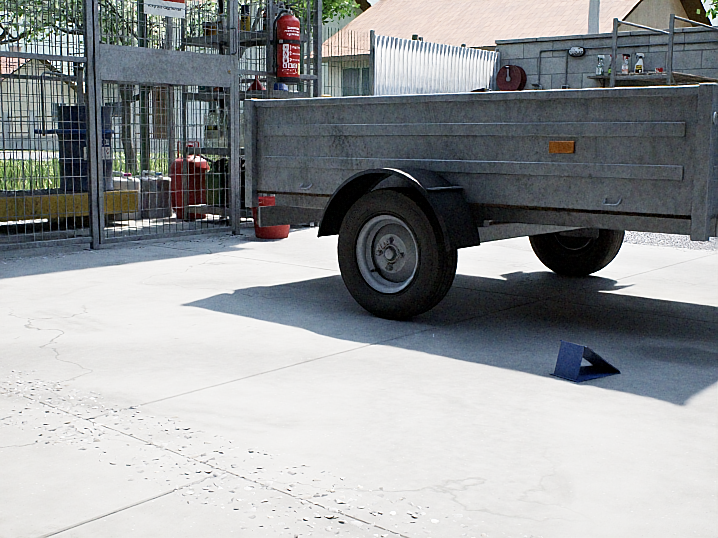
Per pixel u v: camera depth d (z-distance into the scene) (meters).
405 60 9.834
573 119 2.912
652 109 2.739
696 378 2.502
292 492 1.681
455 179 3.232
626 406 2.236
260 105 3.816
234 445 1.933
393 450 1.911
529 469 1.807
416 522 1.554
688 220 2.830
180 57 5.461
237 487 1.698
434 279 3.122
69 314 3.311
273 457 1.863
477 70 10.921
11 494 1.654
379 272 3.352
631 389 2.388
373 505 1.625
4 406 2.188
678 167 2.699
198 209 6.773
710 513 1.597
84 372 2.509
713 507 1.623
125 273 4.296
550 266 4.382
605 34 10.370
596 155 2.873
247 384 2.407
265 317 3.292
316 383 2.423
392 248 3.272
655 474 1.783
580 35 10.570
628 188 2.815
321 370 2.557
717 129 2.688
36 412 2.144
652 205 2.771
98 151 5.096
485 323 3.221
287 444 1.942
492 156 3.123
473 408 2.212
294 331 3.062
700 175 2.636
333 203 3.391
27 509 1.588
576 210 2.938
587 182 2.903
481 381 2.457
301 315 3.335
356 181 3.349
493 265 4.674
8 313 3.318
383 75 9.575
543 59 10.945
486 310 3.462
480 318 3.309
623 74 7.314
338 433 2.017
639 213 2.801
